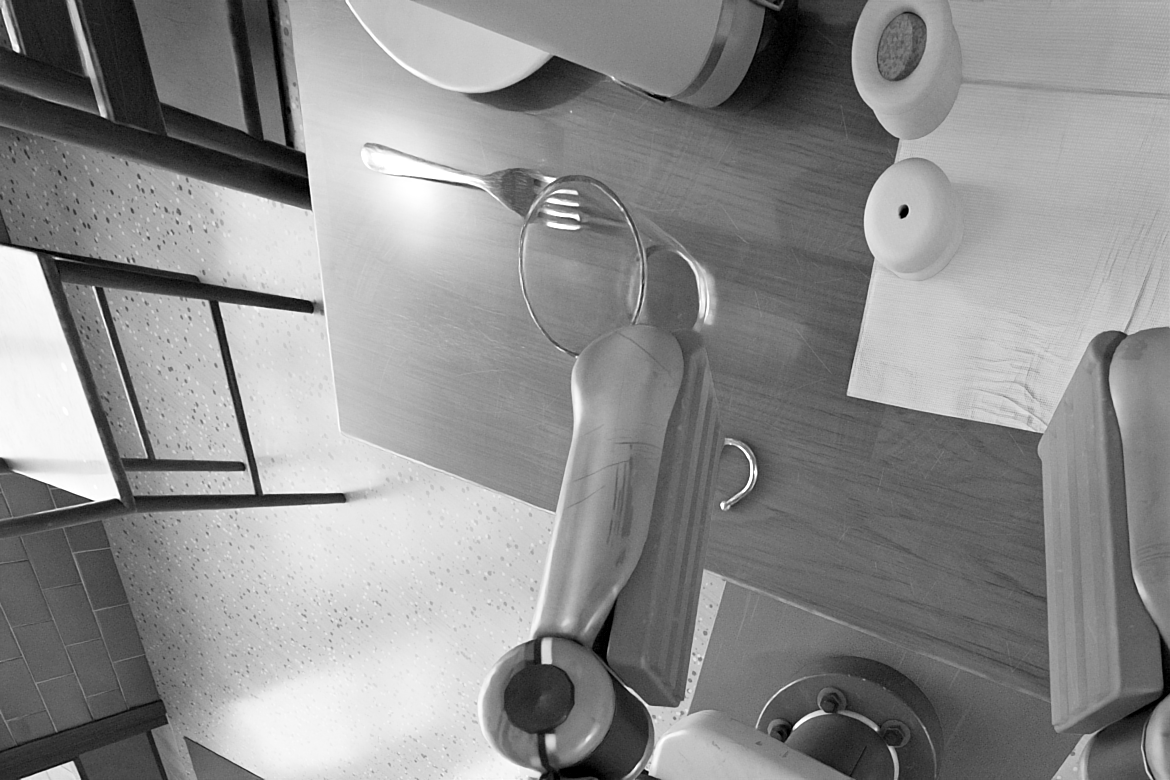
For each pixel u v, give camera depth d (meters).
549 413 0.483
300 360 1.487
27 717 2.084
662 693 0.063
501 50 0.374
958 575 0.422
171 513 1.914
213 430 1.695
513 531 1.466
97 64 0.584
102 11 0.577
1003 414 0.373
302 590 1.838
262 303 1.322
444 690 1.792
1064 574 0.062
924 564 0.427
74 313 1.704
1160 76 0.294
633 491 0.058
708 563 0.487
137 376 1.716
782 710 0.561
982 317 0.357
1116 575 0.053
